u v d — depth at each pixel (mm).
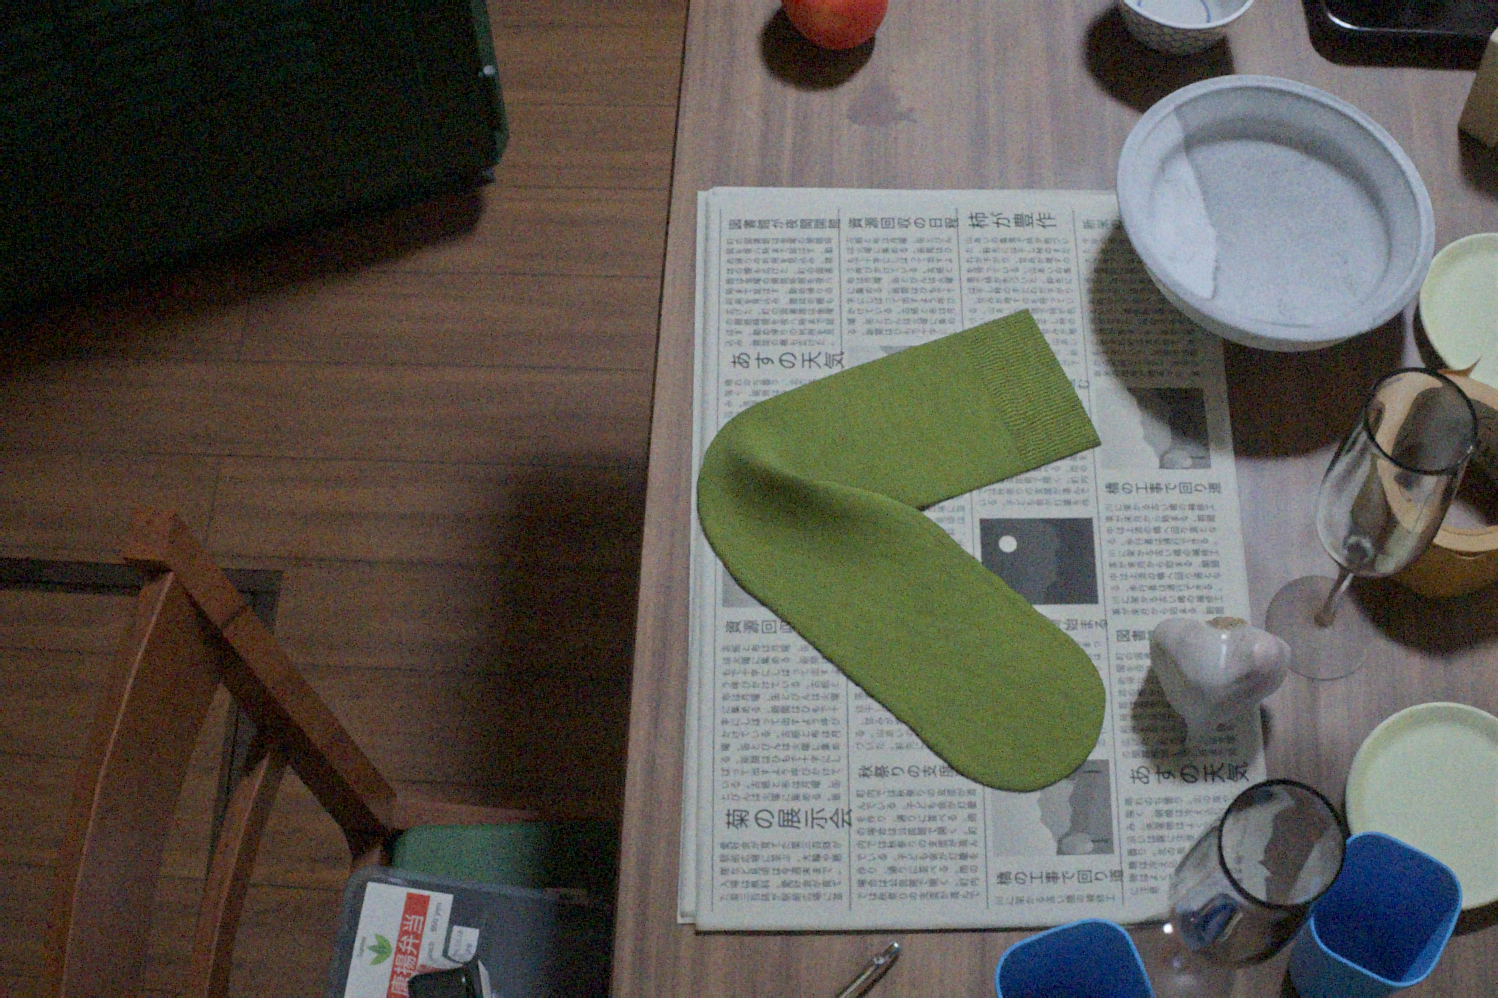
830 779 1057
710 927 1023
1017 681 1077
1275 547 1115
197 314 2037
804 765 1061
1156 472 1133
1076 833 1043
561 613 1890
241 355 2015
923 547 1110
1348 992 946
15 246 1858
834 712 1073
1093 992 978
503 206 2088
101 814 985
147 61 1713
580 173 2105
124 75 1714
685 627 1097
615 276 2049
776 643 1090
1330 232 1177
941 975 1013
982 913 1025
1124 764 1059
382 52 1802
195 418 1984
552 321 2027
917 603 1097
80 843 969
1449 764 1050
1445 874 932
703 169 1227
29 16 1620
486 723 1843
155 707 1044
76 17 1636
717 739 1067
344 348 2016
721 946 1021
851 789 1055
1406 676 1080
